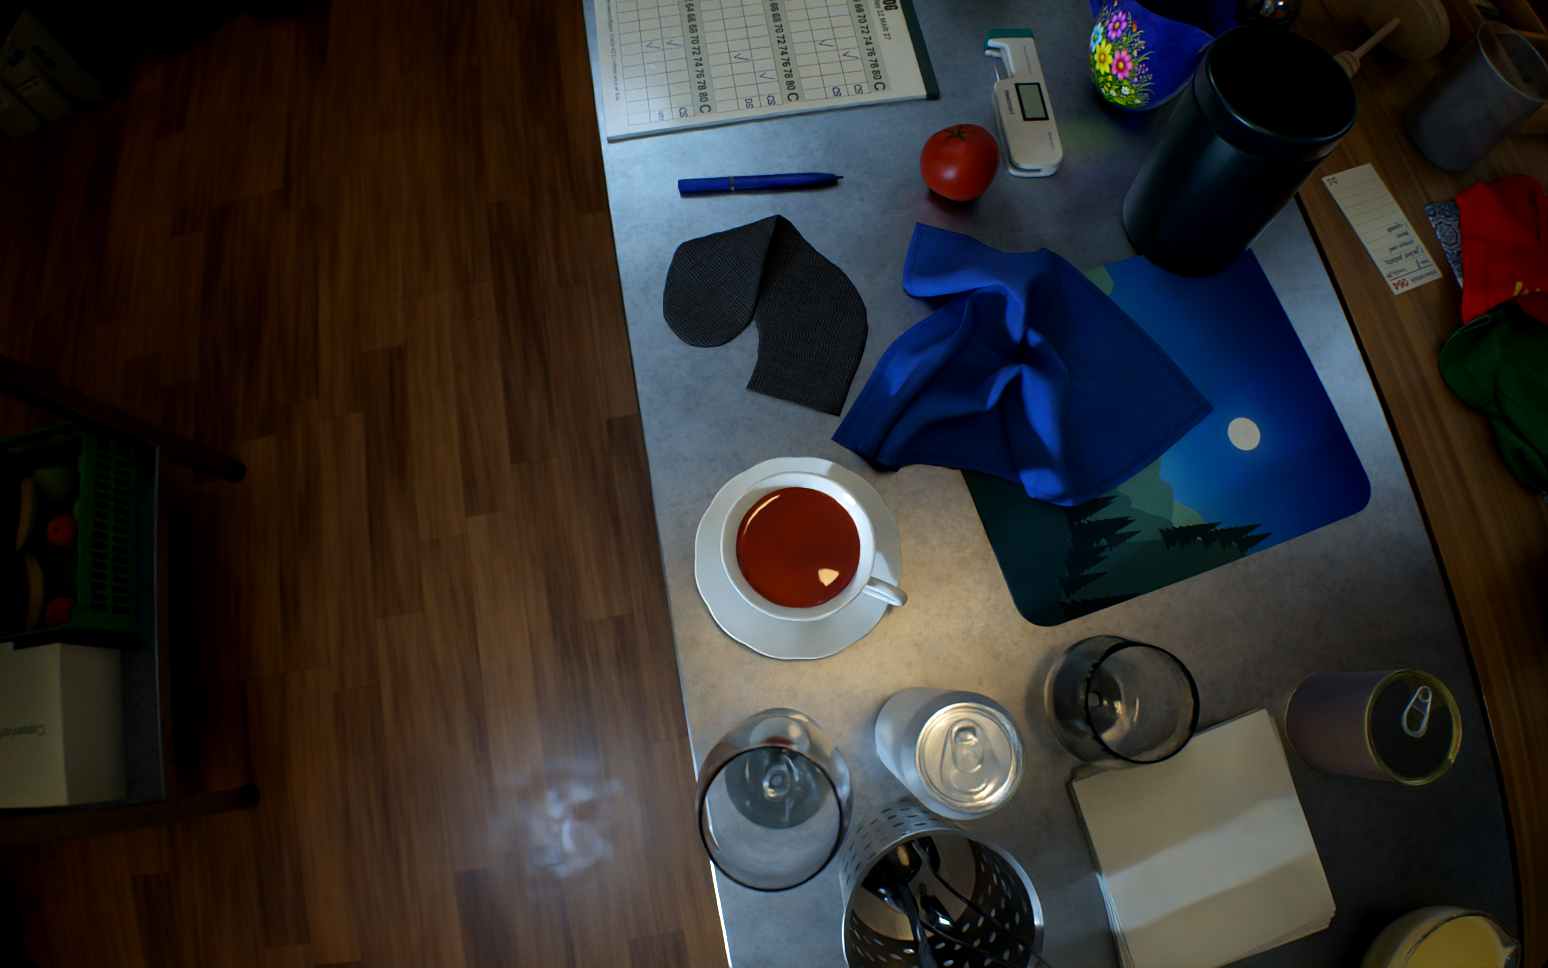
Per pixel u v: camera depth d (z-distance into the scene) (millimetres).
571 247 1648
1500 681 534
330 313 1615
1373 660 541
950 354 557
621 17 693
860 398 596
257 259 1654
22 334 1620
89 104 1759
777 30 686
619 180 651
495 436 1539
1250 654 544
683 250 621
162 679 1183
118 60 1815
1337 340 609
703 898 1316
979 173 594
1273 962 488
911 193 645
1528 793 511
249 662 1423
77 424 1163
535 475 1517
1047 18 696
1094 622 552
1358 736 450
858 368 604
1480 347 579
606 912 1310
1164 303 613
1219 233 559
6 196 1734
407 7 1842
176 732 1387
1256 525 565
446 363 1581
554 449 1530
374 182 1701
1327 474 575
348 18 1839
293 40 1825
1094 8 655
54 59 1574
